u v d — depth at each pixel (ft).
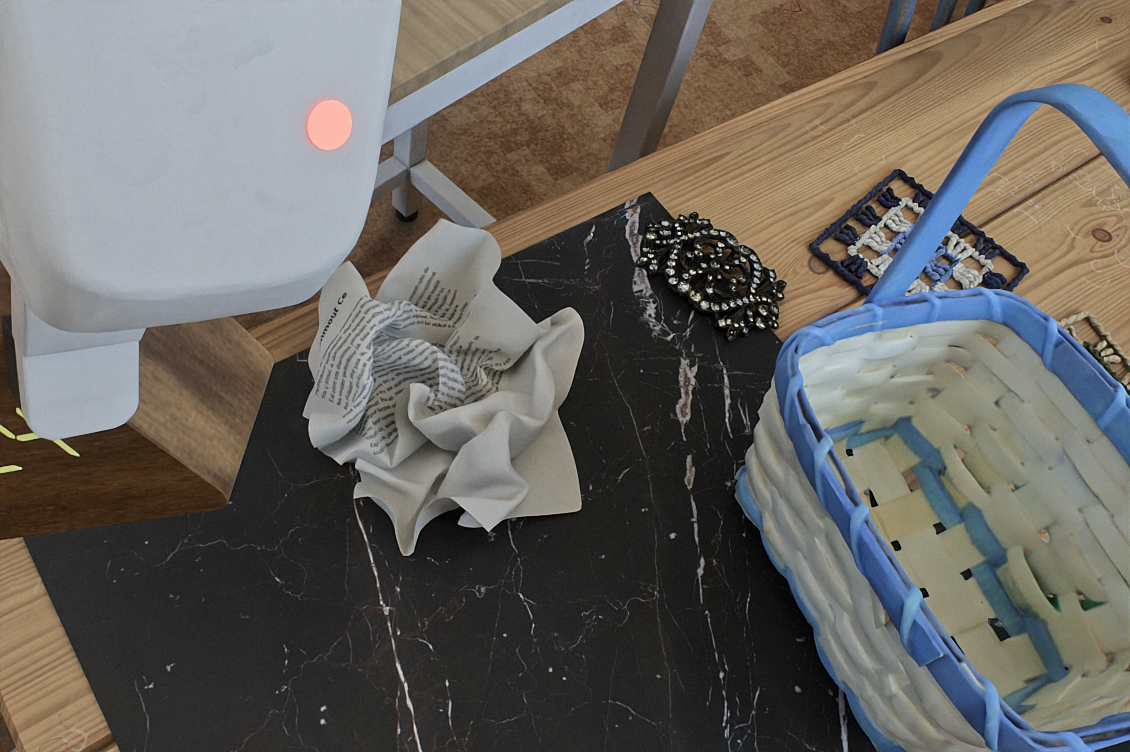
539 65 5.619
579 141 5.348
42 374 0.498
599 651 1.355
